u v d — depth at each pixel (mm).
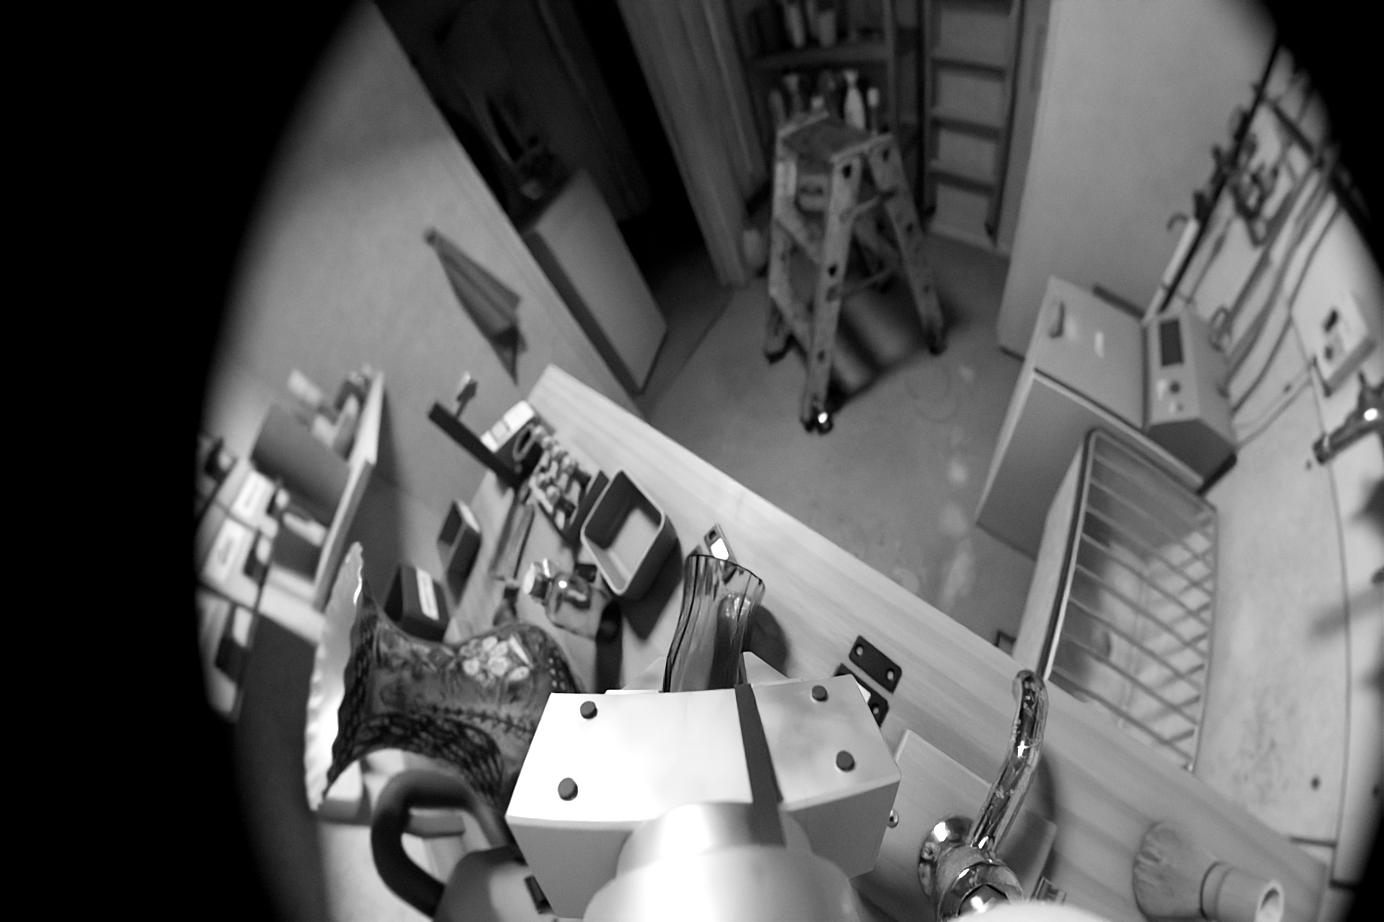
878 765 102
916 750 202
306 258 277
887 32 842
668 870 57
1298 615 199
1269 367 305
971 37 897
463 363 789
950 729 227
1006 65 860
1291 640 203
